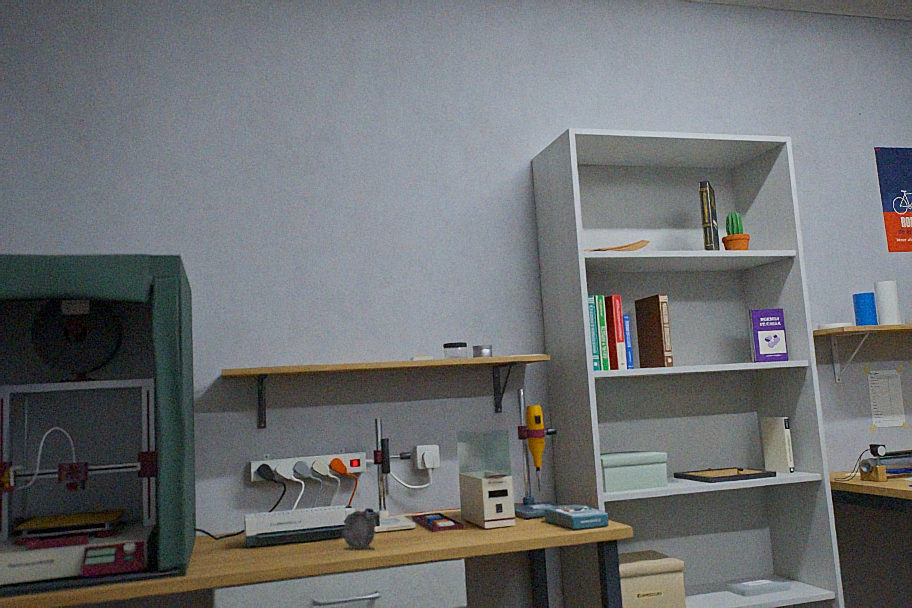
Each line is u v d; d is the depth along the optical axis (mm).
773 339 2604
